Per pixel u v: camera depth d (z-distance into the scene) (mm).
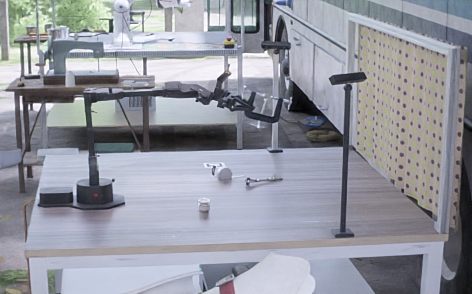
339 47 5736
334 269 3983
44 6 14028
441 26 3707
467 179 3433
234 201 3417
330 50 6159
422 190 3338
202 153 4150
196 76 10709
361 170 3859
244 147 7203
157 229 3096
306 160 4026
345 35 5650
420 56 3314
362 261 4716
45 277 2931
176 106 7712
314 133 7568
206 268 3716
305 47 7052
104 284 3808
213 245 2958
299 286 1558
